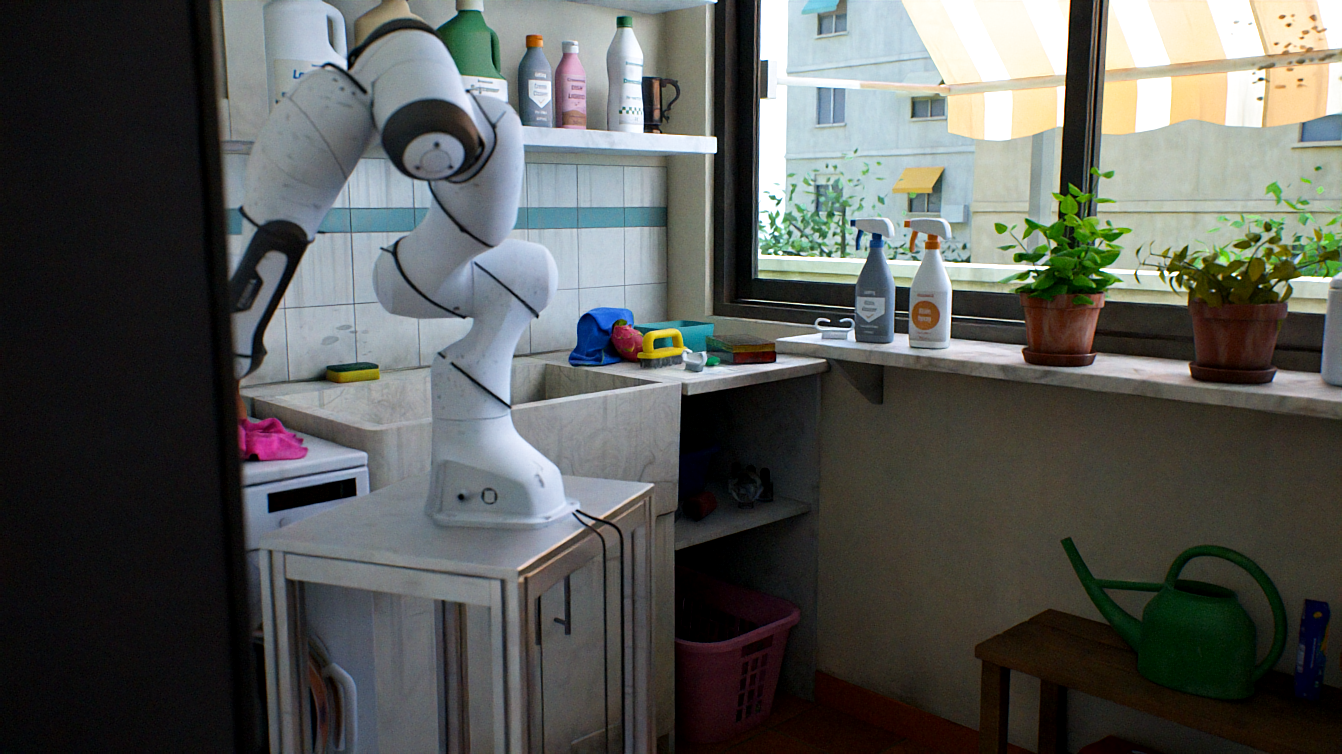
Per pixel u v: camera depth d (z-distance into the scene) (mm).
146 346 622
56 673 609
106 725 629
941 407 2523
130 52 601
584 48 2837
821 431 2779
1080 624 2262
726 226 2989
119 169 603
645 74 2986
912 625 2644
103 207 599
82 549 611
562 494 1620
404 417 2433
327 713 1812
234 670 677
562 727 2302
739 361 2645
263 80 1973
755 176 2972
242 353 1394
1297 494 2013
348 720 1792
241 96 1950
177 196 625
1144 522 2217
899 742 2664
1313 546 2003
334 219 2413
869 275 2421
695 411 3062
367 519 1583
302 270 2376
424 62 1282
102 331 606
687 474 2806
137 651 637
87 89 588
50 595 602
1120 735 2301
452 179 1393
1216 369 1881
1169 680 1959
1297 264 1870
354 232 2451
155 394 628
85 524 610
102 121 595
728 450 2987
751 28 2914
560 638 2272
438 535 1505
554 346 2863
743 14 2929
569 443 2187
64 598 607
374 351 2513
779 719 2779
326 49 2189
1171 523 2179
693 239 3029
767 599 2856
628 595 1782
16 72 566
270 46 2143
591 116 2876
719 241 3001
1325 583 1996
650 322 3085
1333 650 1999
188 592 653
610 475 2272
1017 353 2259
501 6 2655
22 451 585
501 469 1556
